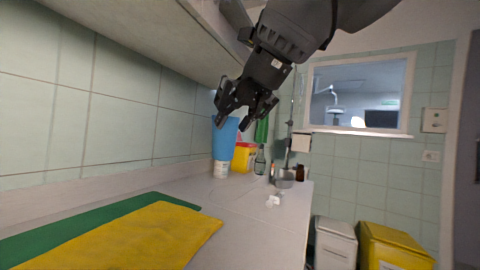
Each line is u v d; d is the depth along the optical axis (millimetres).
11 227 346
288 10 210
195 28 381
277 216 476
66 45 401
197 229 356
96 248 286
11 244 301
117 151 513
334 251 1280
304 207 559
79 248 284
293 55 238
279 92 1865
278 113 1857
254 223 427
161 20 366
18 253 283
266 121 1681
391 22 1474
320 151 1648
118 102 505
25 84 356
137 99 554
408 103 1399
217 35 402
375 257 1168
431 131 1297
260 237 371
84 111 437
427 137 1330
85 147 445
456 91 1278
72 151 424
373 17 201
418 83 1370
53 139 394
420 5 1404
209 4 360
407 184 1363
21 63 350
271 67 255
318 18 208
